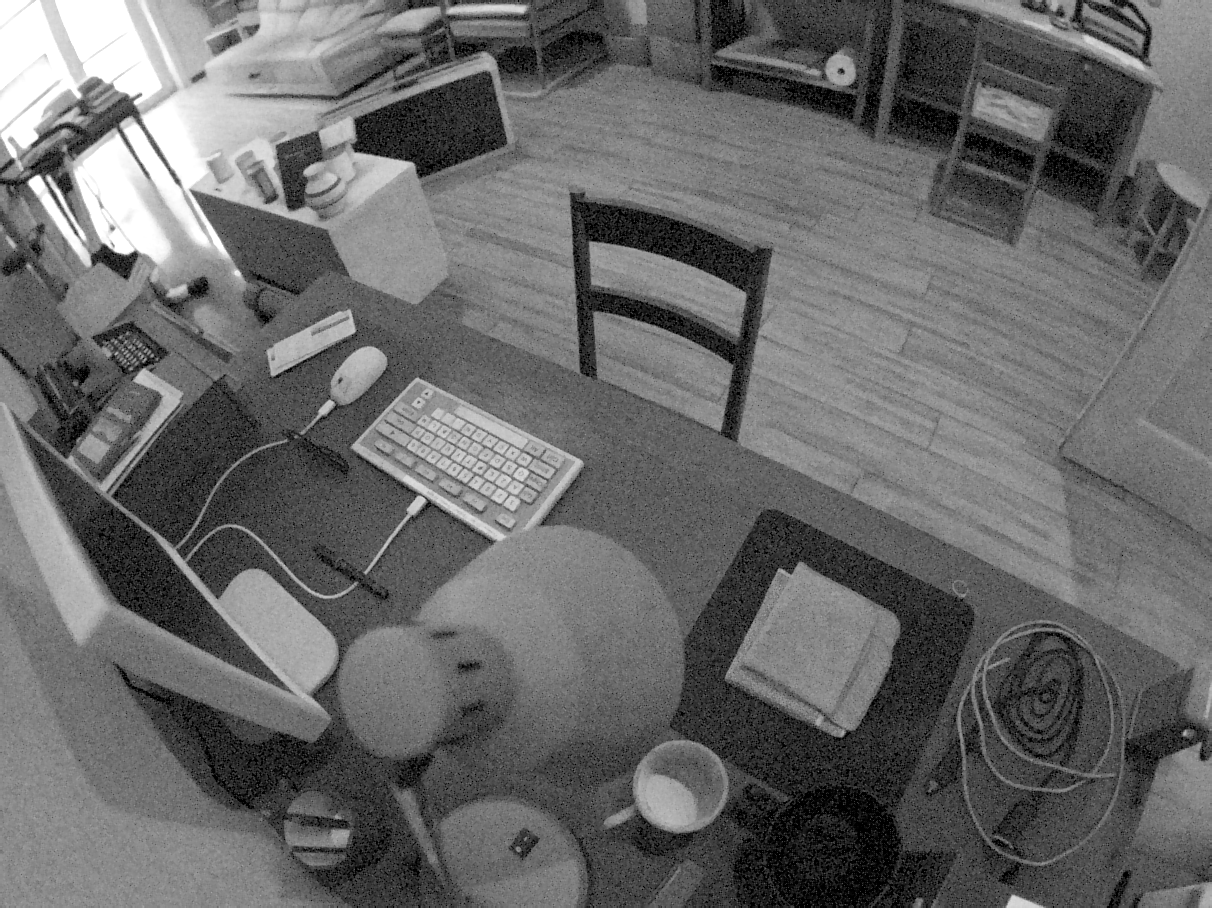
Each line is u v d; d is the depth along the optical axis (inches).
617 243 38.48
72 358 41.26
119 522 21.40
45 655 19.37
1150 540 51.83
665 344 74.43
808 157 95.56
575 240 39.02
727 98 110.71
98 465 27.21
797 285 77.84
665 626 12.46
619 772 12.35
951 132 98.74
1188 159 72.10
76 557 12.72
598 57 129.57
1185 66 58.50
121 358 41.06
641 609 12.18
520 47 140.43
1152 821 36.53
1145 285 72.46
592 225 37.97
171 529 31.56
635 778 19.00
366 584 27.65
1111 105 77.50
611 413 32.14
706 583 26.46
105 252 77.06
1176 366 41.77
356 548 29.46
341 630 27.11
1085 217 82.28
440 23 124.07
